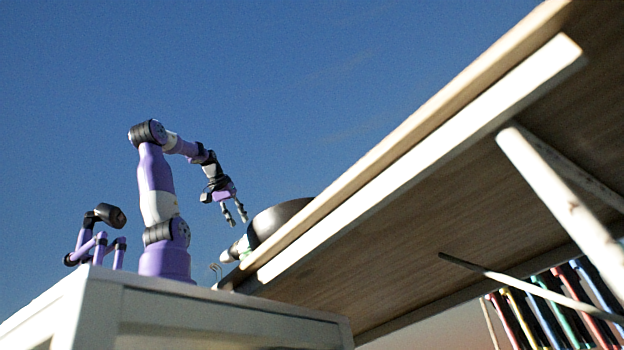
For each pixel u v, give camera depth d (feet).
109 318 1.120
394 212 1.945
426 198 1.880
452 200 1.947
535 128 1.546
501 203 2.079
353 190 1.697
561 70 1.127
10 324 1.370
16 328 1.356
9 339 1.332
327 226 1.815
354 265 2.468
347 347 2.052
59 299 1.217
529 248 2.805
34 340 1.187
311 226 1.913
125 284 1.216
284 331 1.718
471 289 3.357
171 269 2.137
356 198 1.698
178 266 2.177
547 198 1.146
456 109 1.362
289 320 1.785
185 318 1.336
